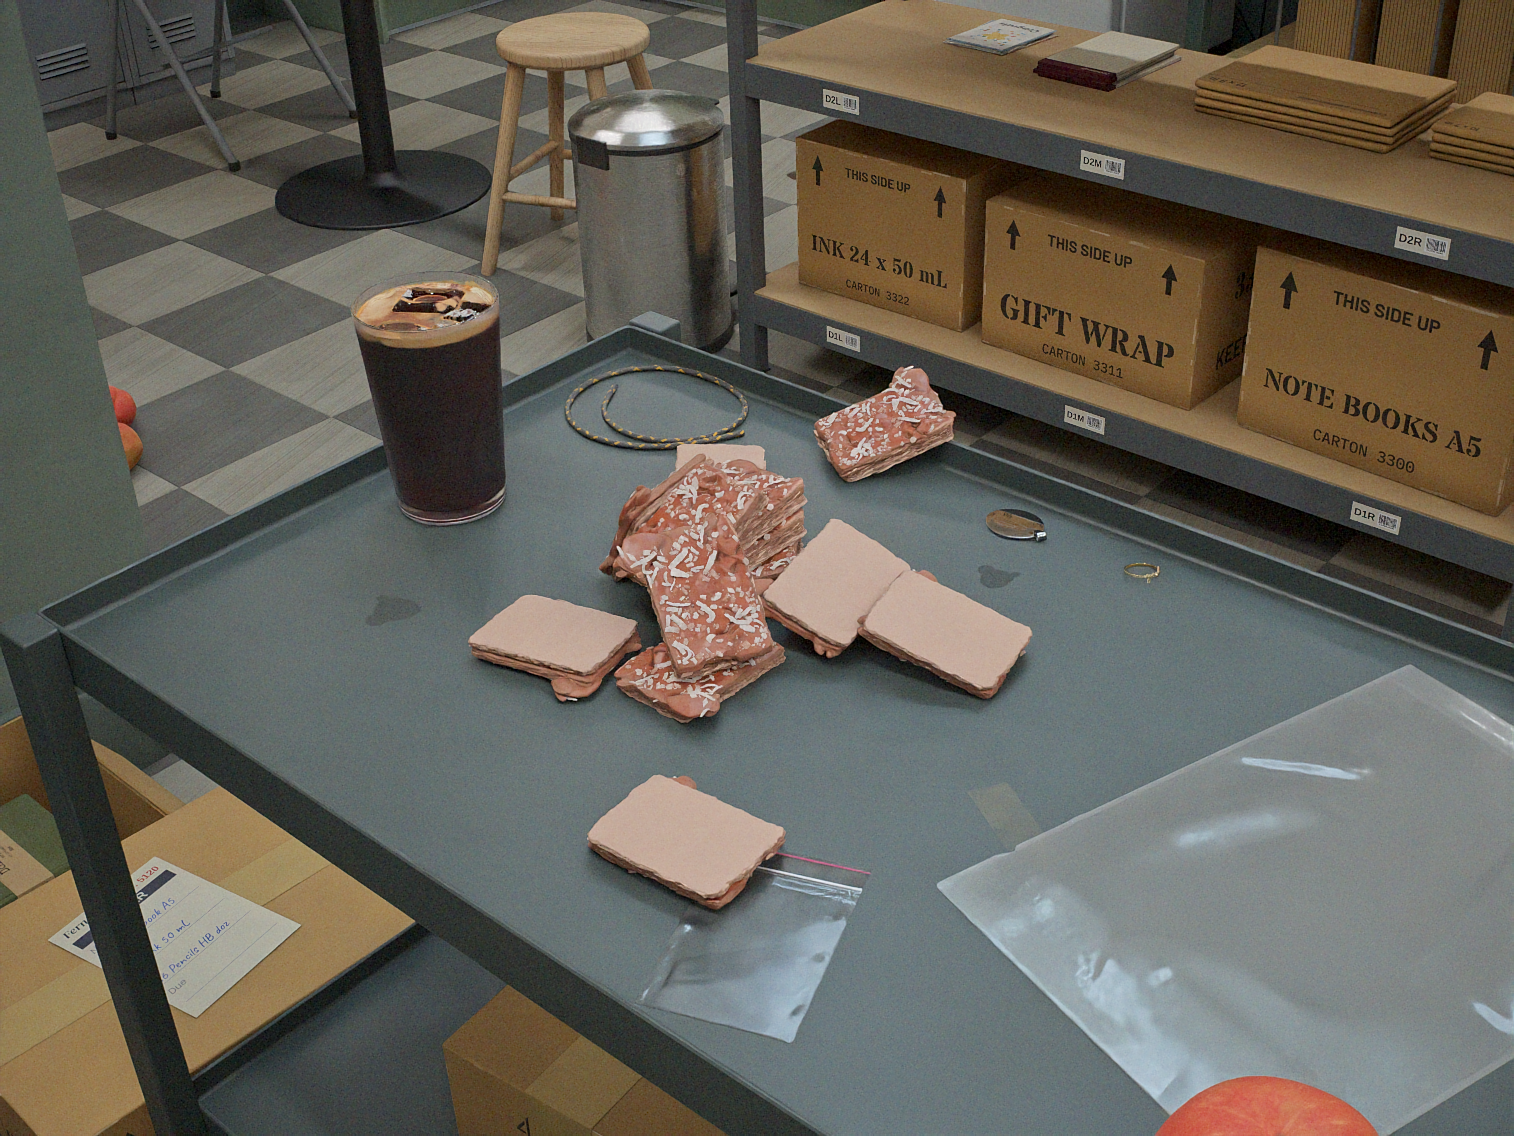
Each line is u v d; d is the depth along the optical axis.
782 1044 0.706
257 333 3.395
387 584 0.997
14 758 1.997
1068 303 2.740
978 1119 0.672
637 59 3.489
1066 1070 0.690
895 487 1.070
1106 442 2.717
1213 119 2.567
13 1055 1.273
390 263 3.661
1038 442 2.940
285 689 0.917
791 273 3.149
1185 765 0.843
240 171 4.154
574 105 4.474
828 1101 0.682
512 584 0.993
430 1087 1.168
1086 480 2.832
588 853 0.805
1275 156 2.434
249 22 5.227
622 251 3.112
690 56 4.790
